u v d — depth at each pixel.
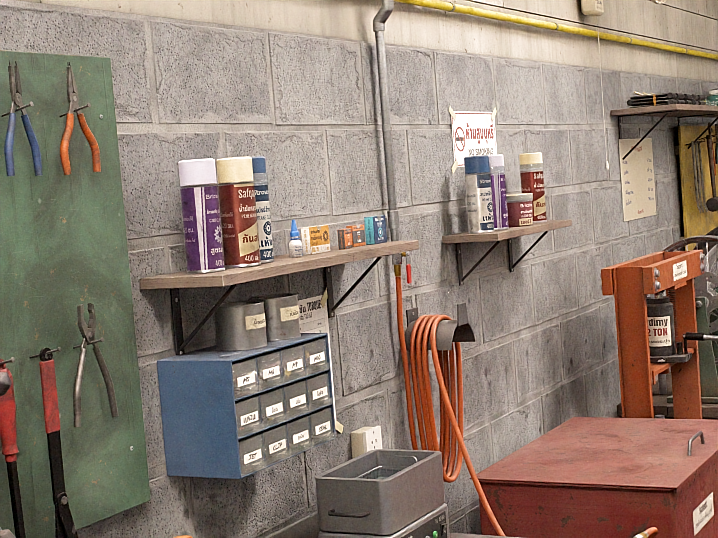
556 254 4.158
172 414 2.328
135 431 2.224
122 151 2.276
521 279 3.881
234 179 2.362
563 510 3.186
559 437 3.687
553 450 3.525
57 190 2.075
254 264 2.381
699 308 4.506
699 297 4.504
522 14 4.001
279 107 2.730
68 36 2.162
